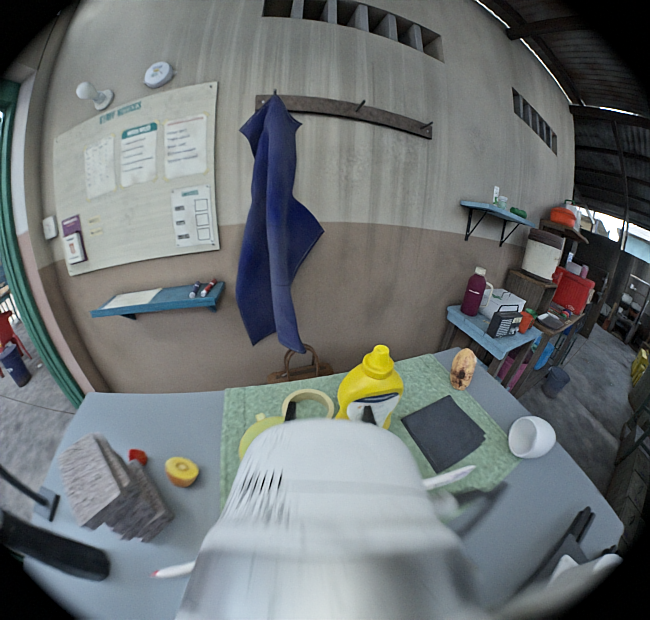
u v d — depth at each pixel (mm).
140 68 263
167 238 594
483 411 345
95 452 125
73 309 572
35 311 405
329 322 918
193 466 240
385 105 544
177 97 377
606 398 864
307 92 484
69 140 275
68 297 542
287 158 534
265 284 743
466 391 402
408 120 569
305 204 676
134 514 116
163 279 662
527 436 254
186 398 380
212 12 210
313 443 64
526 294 946
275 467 55
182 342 794
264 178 566
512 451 232
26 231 285
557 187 875
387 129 594
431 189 738
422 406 380
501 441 272
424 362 502
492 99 538
